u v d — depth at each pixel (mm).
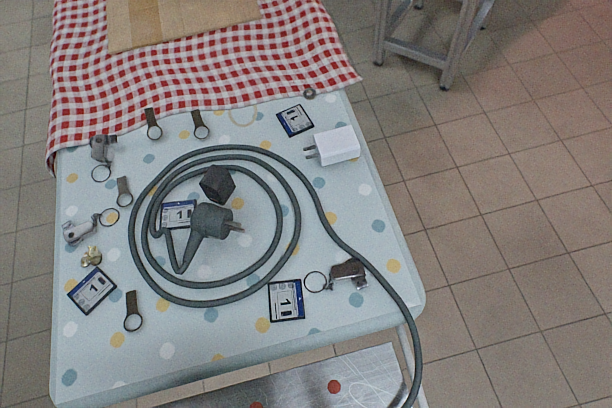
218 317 439
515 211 1409
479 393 1168
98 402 413
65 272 476
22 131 1746
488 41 1773
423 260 1357
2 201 1592
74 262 481
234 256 469
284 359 1251
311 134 537
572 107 1585
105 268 474
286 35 623
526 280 1301
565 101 1600
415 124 1606
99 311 452
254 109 564
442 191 1465
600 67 1662
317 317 431
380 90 1696
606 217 1375
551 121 1564
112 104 587
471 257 1349
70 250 488
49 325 1356
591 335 1215
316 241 469
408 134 1587
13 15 2101
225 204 500
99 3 693
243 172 514
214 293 451
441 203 1445
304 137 536
